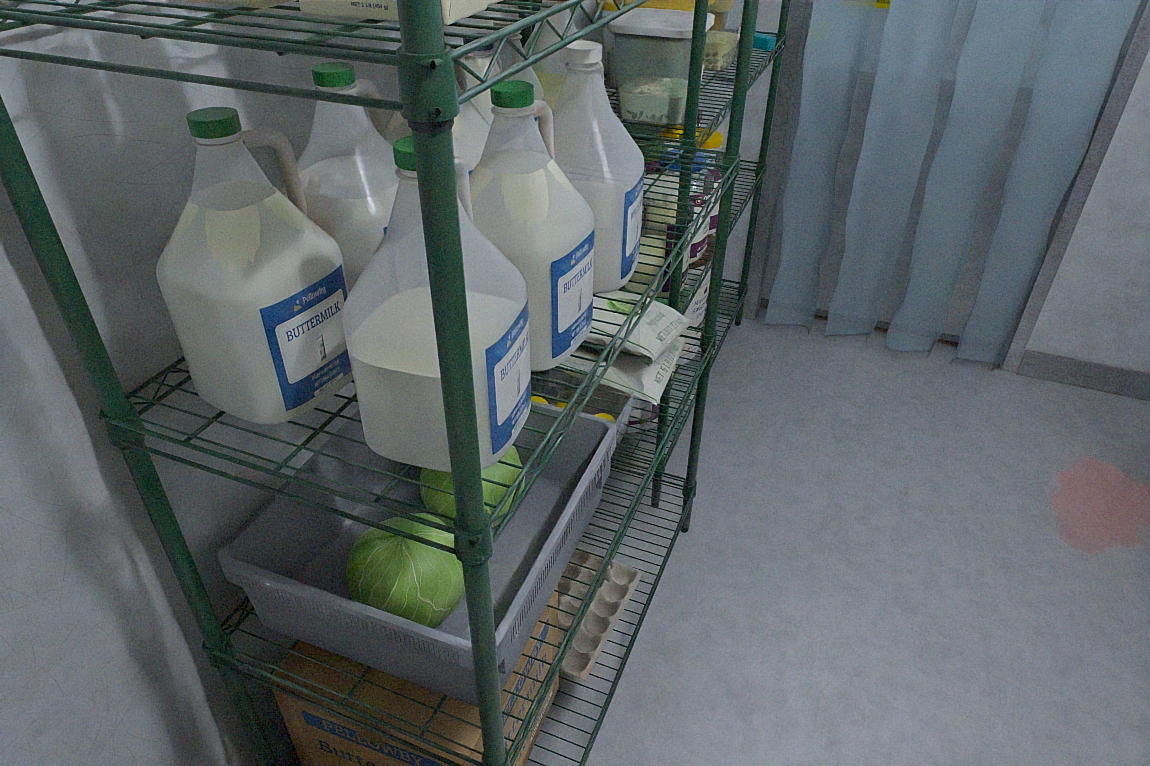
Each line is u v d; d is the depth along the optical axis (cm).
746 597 189.7
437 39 45.6
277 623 105.2
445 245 52.8
